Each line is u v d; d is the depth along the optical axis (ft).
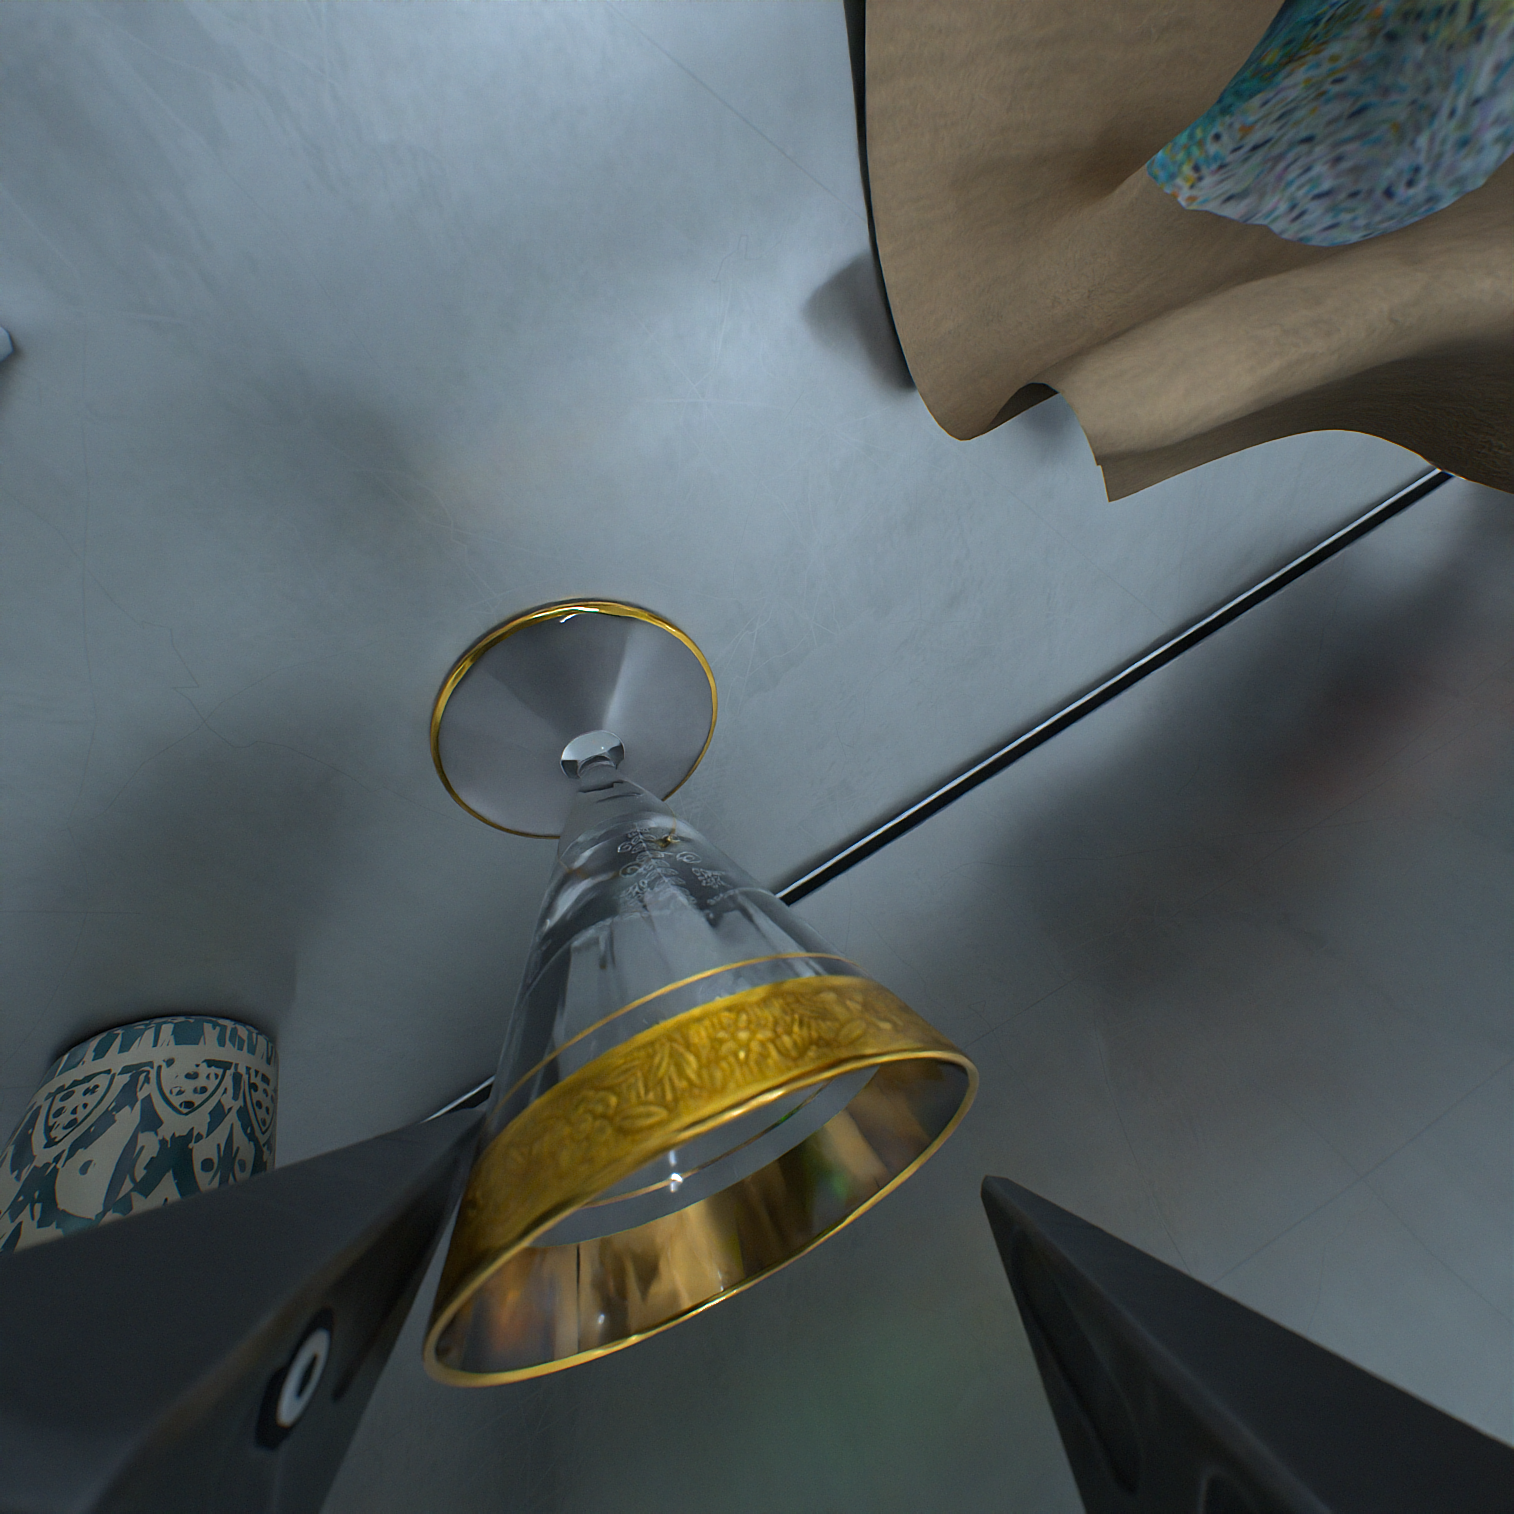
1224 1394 0.165
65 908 0.424
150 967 0.476
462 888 0.553
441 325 0.324
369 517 0.362
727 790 0.613
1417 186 0.321
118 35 0.235
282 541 0.352
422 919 0.556
